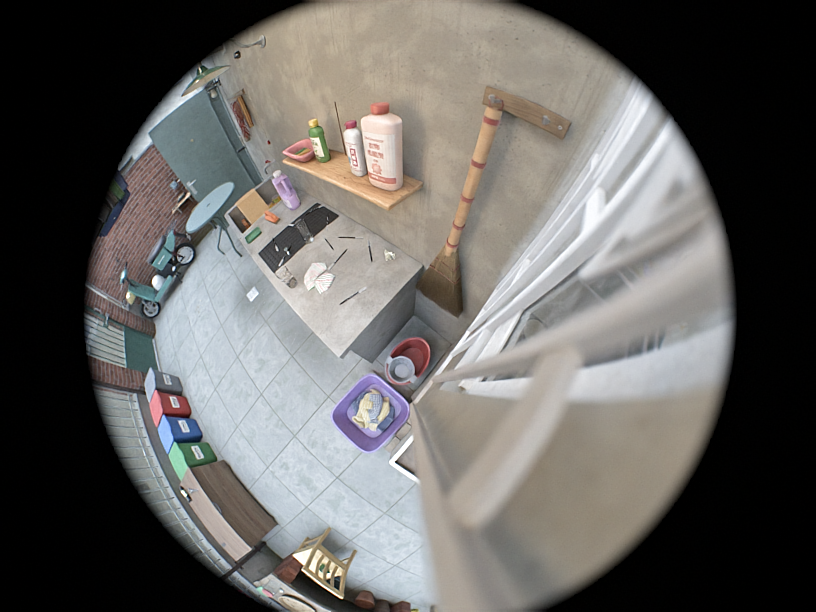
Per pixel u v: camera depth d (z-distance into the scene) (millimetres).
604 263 72
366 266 988
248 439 1285
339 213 1129
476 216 555
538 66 132
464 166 440
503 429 75
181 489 537
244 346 1603
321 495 1167
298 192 1232
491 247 611
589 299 1852
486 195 472
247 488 1083
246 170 1904
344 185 571
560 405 61
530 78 163
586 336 61
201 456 964
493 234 564
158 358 1437
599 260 81
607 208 86
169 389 1135
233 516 676
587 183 187
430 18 114
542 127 229
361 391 1488
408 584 773
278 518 1006
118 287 878
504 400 168
